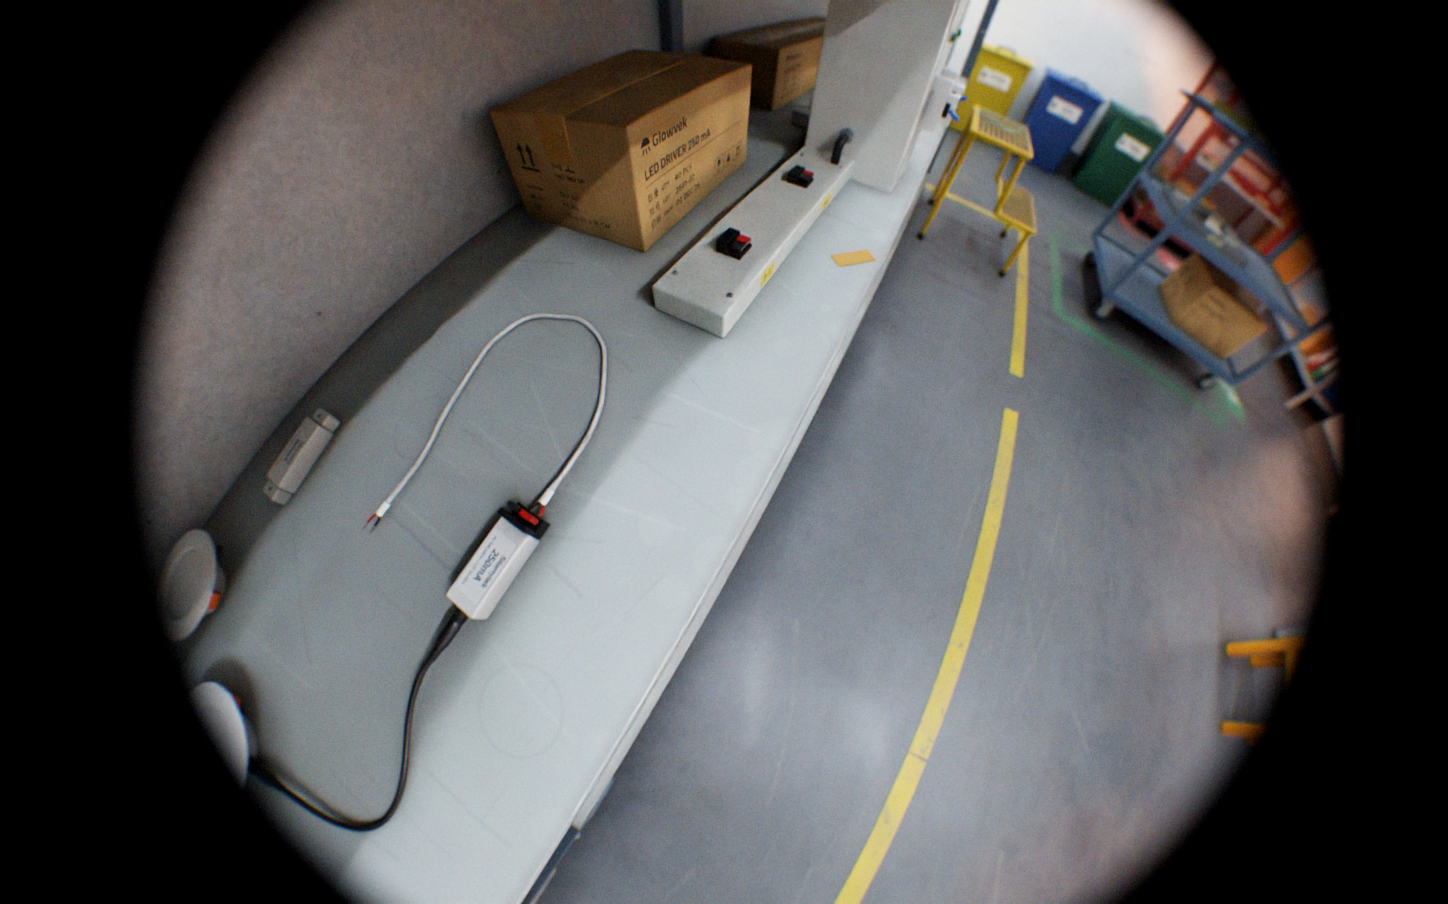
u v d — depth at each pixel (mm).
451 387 357
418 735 215
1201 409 1143
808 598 801
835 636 766
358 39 218
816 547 854
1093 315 1319
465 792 201
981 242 1471
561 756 223
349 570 265
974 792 606
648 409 357
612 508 312
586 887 502
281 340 297
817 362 392
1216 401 1177
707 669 726
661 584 287
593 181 390
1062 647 748
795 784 625
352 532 281
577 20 408
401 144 322
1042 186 1883
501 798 203
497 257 452
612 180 379
